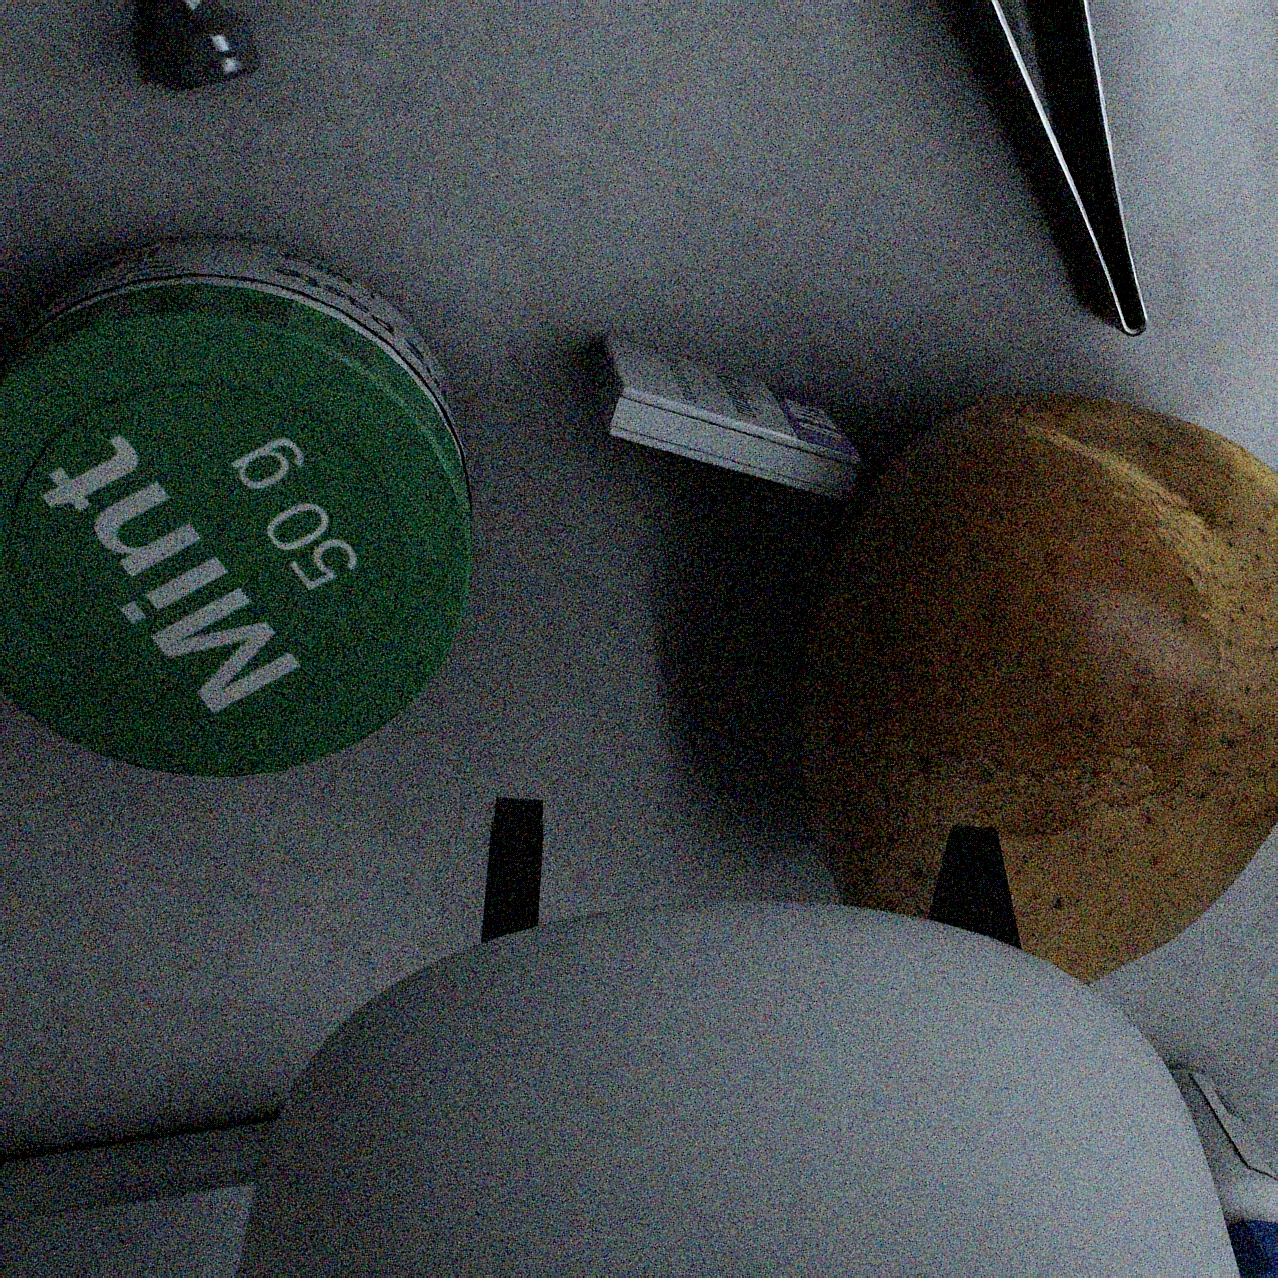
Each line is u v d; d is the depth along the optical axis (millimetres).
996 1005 150
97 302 215
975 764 239
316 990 286
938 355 278
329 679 225
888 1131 135
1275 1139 356
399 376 228
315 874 279
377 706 229
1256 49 275
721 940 147
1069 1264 133
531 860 170
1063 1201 137
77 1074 280
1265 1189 313
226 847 273
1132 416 259
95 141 234
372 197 246
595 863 292
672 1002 140
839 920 152
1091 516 235
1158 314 286
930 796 243
